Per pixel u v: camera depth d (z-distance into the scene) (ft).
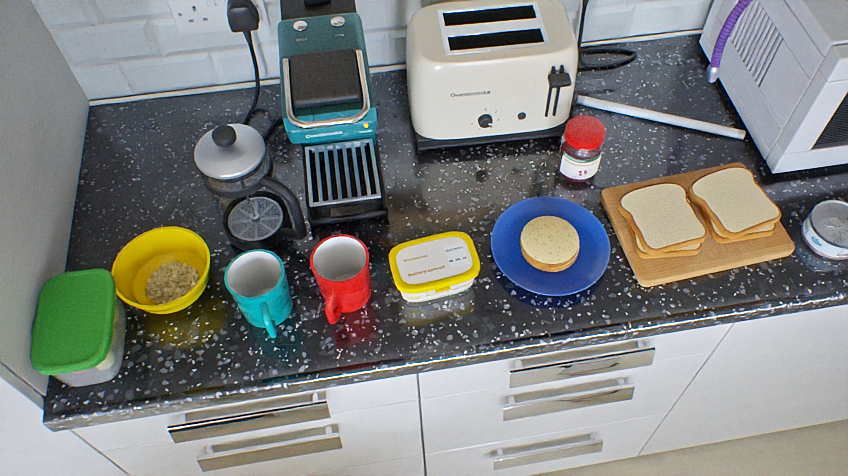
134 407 3.093
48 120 3.544
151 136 3.974
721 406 4.766
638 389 4.199
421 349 3.246
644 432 4.959
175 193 3.748
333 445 3.815
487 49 3.478
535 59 3.472
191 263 3.451
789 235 3.603
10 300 2.942
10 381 2.864
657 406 4.528
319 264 3.265
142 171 3.832
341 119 3.002
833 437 6.053
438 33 3.548
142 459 3.761
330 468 4.424
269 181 3.152
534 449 4.841
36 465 3.582
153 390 3.133
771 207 3.530
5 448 3.350
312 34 3.333
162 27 3.785
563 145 3.757
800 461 5.941
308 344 3.259
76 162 3.813
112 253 3.536
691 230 3.451
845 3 3.311
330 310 3.097
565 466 5.341
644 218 3.491
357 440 4.090
